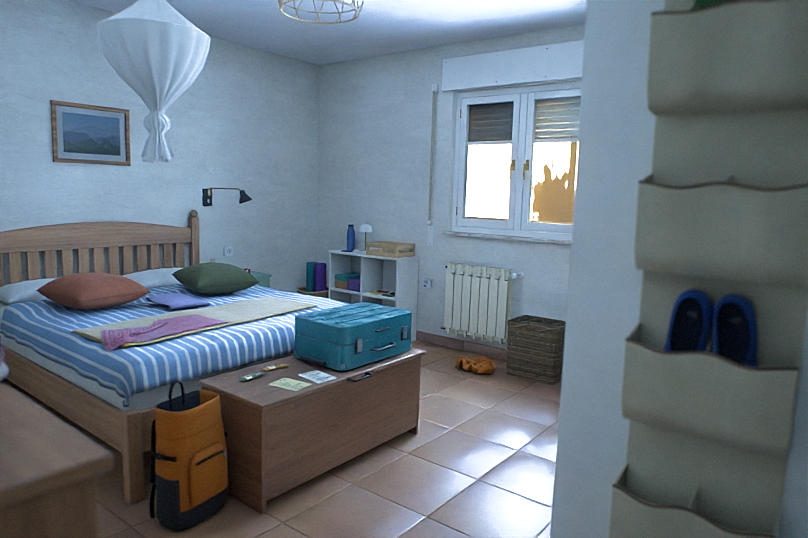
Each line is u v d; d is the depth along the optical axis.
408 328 2.990
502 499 2.421
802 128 0.957
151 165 4.272
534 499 2.428
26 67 3.553
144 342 2.473
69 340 2.565
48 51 3.641
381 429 2.800
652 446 1.157
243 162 4.917
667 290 1.115
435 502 2.383
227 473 2.292
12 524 0.769
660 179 1.105
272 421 2.239
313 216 5.628
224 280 3.595
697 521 1.038
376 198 5.180
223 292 3.636
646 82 1.111
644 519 1.090
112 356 2.323
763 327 1.018
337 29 4.250
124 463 2.277
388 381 2.805
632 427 1.179
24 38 3.526
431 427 3.154
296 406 2.333
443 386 3.834
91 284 3.022
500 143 4.438
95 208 3.983
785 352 1.000
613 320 1.191
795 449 1.007
